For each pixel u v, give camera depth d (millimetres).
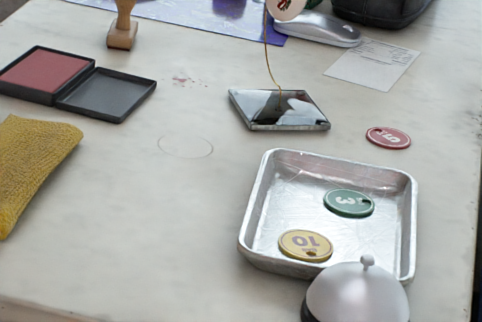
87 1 1472
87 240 965
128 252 957
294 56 1405
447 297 963
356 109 1287
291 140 1192
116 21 1359
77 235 970
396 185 1112
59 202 1014
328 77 1360
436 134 1256
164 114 1206
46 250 942
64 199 1020
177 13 1478
